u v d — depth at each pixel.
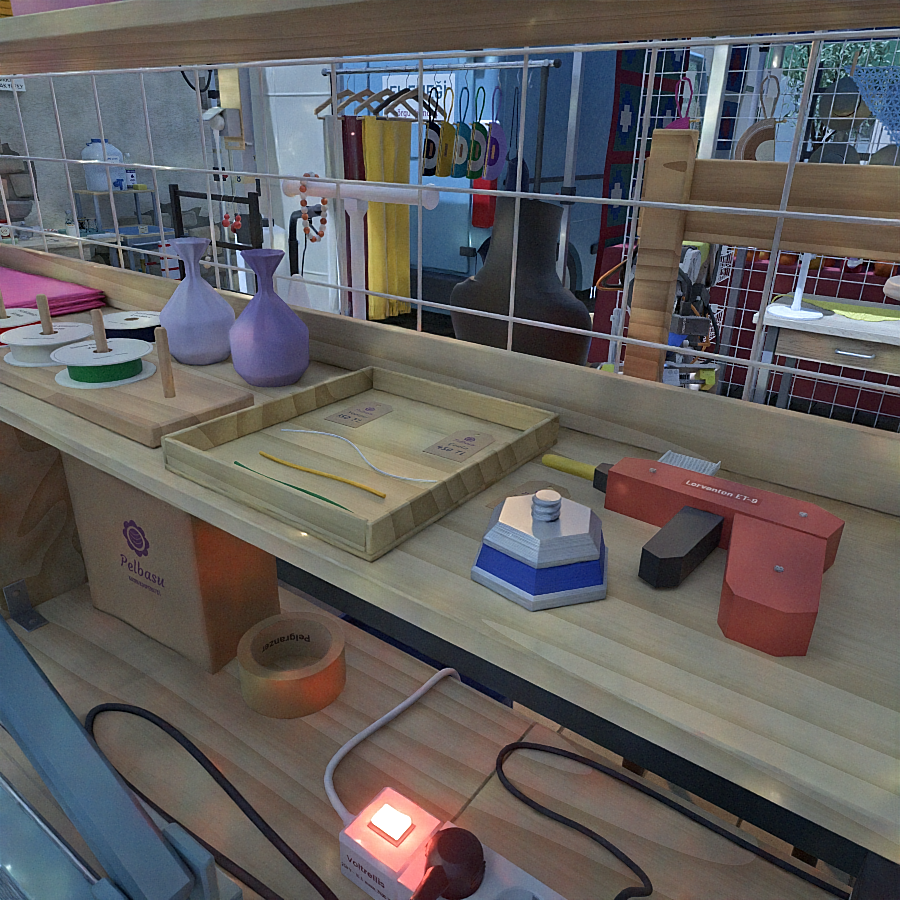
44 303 0.578
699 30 0.372
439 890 0.447
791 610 0.283
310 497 0.361
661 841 0.546
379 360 0.602
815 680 0.278
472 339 0.749
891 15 0.316
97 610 0.791
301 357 0.580
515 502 0.344
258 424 0.484
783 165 0.503
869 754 0.245
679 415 0.459
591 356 3.712
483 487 0.418
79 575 0.828
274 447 0.462
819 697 0.270
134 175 4.858
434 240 4.128
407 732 0.639
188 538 0.645
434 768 0.604
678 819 0.564
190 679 0.695
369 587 0.337
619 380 0.477
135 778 0.588
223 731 0.636
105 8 0.427
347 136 3.175
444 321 5.199
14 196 4.460
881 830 0.222
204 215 5.555
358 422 0.504
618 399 0.482
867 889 0.417
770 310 2.243
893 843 0.221
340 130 3.283
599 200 0.527
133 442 0.474
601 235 3.698
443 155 3.039
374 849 0.488
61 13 0.454
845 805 0.227
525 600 0.314
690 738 0.255
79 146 4.675
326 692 0.660
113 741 0.622
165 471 0.435
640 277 0.571
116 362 0.521
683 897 0.506
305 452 0.455
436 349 0.561
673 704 0.265
